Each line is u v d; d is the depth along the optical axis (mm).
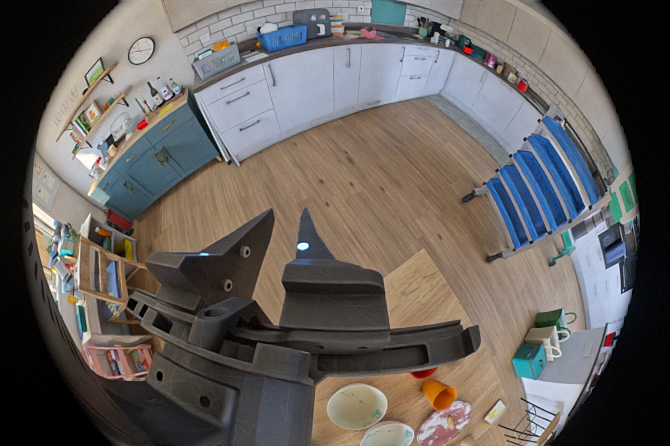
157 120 884
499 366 832
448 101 2137
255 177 1581
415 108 1994
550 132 439
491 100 1475
